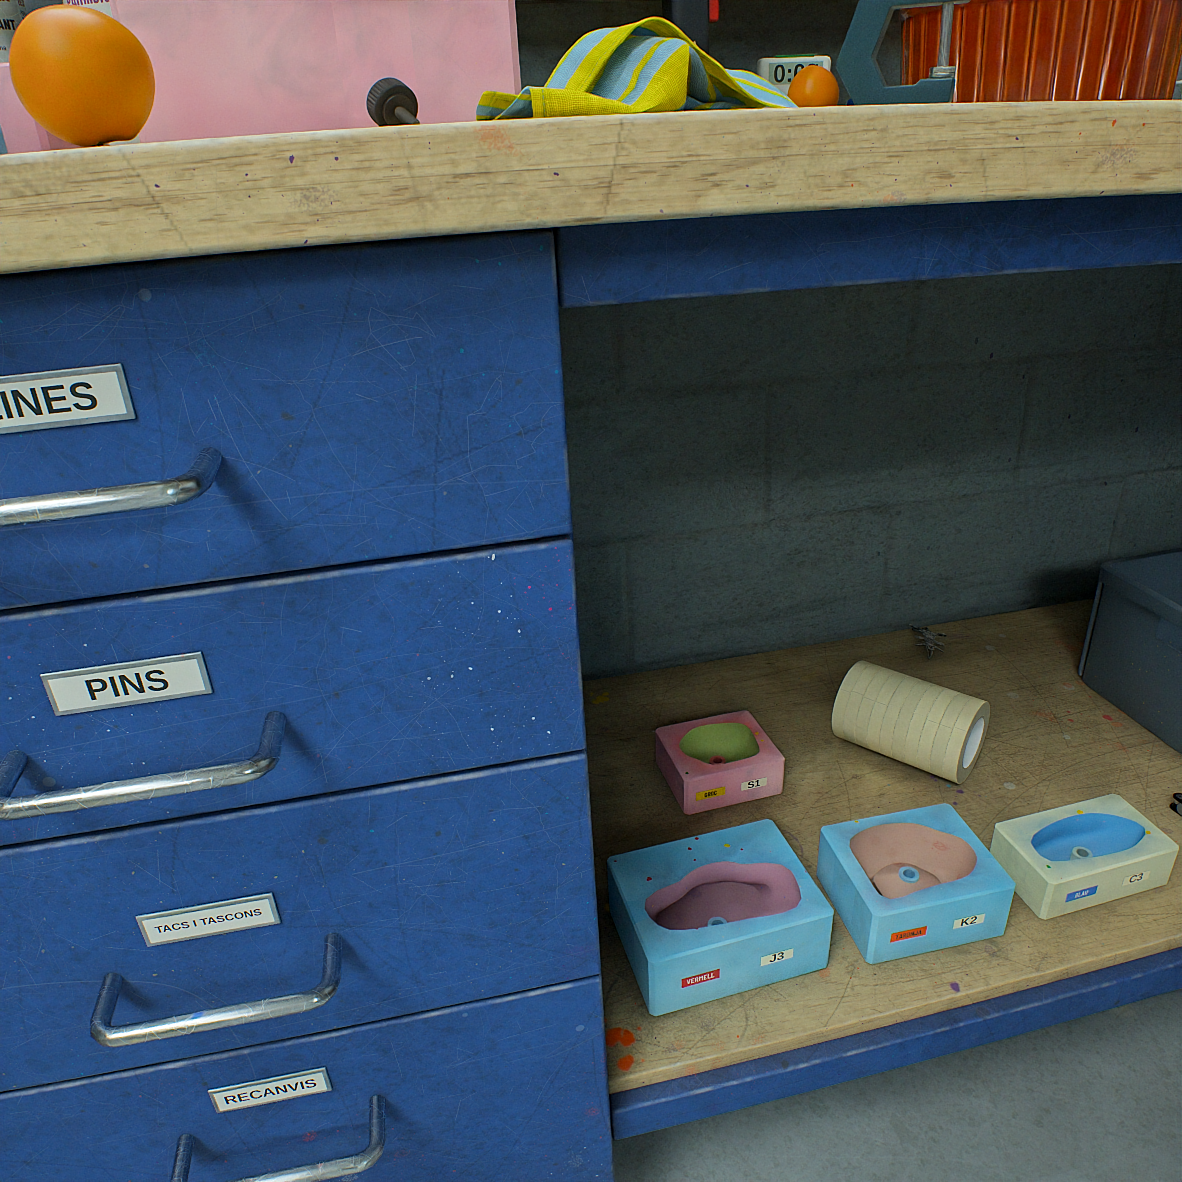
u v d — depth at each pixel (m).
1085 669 1.143
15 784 0.421
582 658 1.268
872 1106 0.890
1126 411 1.287
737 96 0.432
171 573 0.413
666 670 1.233
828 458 1.215
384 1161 0.632
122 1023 0.524
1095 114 0.377
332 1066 0.577
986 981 0.755
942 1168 0.829
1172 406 1.302
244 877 0.496
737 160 0.354
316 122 0.450
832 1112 0.887
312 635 0.442
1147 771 0.988
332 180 0.326
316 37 0.434
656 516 1.197
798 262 0.428
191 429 0.387
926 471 1.257
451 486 0.424
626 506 1.181
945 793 0.976
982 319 1.174
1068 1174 0.815
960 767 0.958
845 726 1.024
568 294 0.412
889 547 1.304
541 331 0.402
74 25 0.317
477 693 0.477
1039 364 1.223
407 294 0.382
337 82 0.444
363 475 0.413
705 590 1.264
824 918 0.746
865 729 1.007
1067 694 1.131
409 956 0.549
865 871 0.853
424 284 0.382
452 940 0.551
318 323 0.380
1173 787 0.961
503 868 0.534
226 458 0.396
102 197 0.312
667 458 1.164
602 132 0.339
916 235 0.435
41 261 0.317
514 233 0.382
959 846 0.829
